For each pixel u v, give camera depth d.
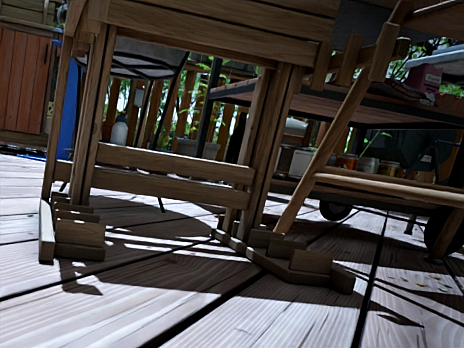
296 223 1.468
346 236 1.343
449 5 0.714
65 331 0.381
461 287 0.839
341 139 3.731
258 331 0.454
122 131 2.856
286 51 0.741
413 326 0.557
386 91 1.154
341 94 1.119
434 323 0.585
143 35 0.768
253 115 0.864
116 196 1.386
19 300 0.432
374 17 1.185
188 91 3.427
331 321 0.524
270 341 0.433
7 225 0.744
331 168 0.938
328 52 0.745
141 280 0.562
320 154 0.920
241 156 0.890
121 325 0.413
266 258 0.731
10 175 1.478
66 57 0.835
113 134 2.878
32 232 0.723
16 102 2.614
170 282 0.574
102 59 0.728
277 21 0.727
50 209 0.799
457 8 0.706
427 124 1.365
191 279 0.604
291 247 0.740
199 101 3.475
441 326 0.577
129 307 0.462
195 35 0.713
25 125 2.652
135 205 1.250
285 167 1.241
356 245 1.185
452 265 1.117
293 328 0.480
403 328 0.543
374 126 1.580
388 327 0.537
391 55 0.616
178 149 3.178
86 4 0.607
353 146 1.651
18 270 0.522
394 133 3.194
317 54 0.751
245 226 0.838
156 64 1.082
